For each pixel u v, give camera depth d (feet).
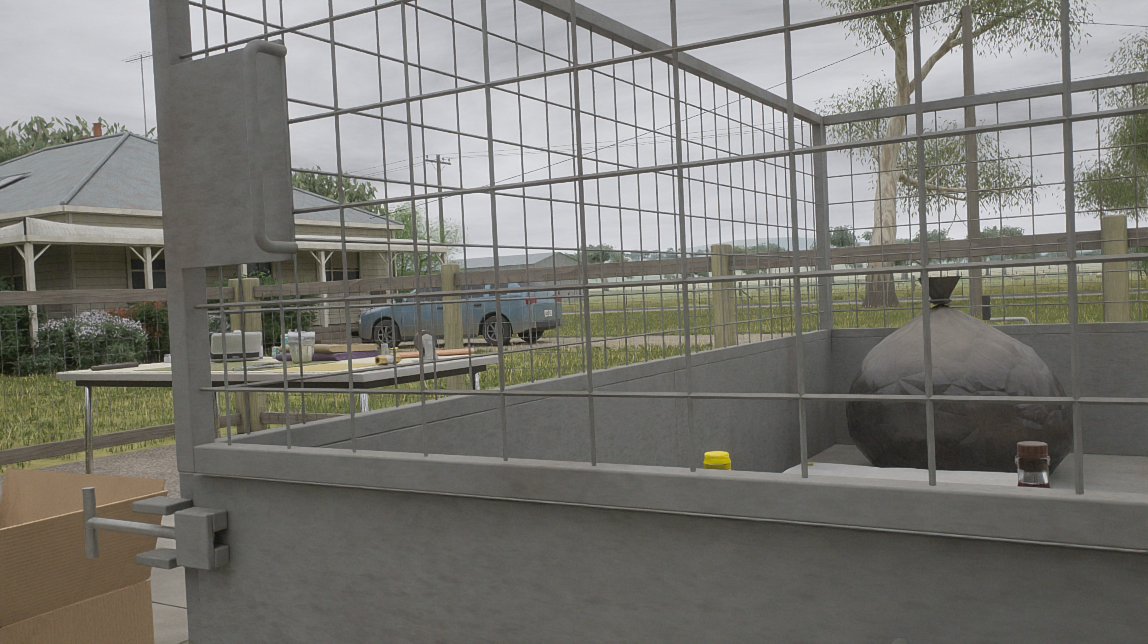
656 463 5.756
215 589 2.951
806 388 8.256
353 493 2.640
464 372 10.659
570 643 2.304
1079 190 133.506
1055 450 6.815
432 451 3.983
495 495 2.311
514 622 2.385
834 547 1.967
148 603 5.823
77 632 5.424
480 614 2.437
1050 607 1.769
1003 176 130.364
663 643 2.177
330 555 2.696
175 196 2.852
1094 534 1.665
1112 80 7.692
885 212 120.732
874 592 1.930
